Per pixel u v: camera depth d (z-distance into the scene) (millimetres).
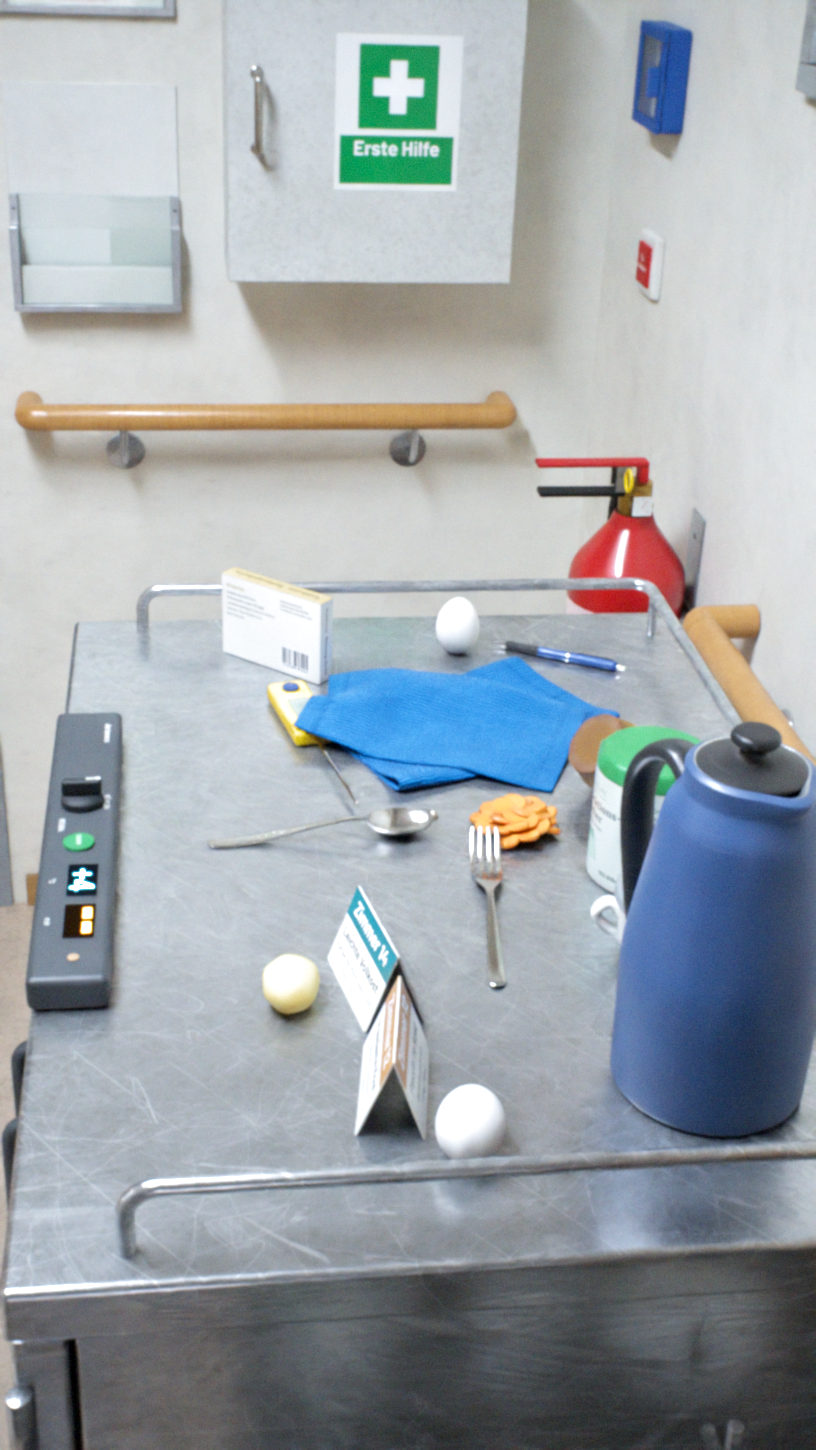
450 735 1543
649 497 2104
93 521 2689
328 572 2783
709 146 2091
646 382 2392
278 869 1347
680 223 2216
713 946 1028
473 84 2310
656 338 2337
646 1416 1077
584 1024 1187
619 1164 995
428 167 2353
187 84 2408
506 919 1297
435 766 1491
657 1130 1093
